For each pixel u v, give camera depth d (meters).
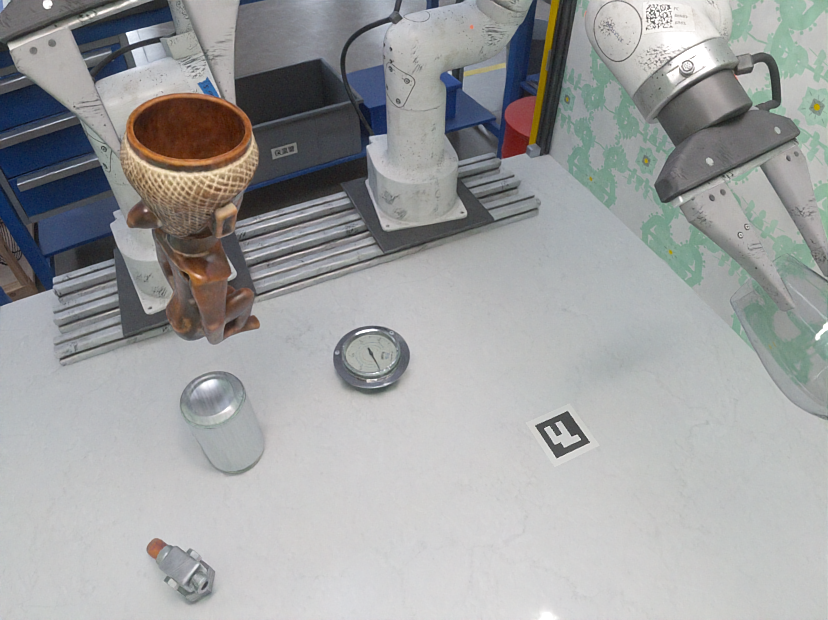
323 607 0.504
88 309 0.718
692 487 0.580
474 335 0.725
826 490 0.569
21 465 0.594
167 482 0.587
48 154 1.389
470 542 0.547
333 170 2.247
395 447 0.619
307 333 0.728
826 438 0.613
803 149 0.551
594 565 0.528
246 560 0.533
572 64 0.863
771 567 0.516
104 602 0.499
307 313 0.751
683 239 0.767
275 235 0.848
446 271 0.804
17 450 0.607
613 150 0.844
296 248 0.804
